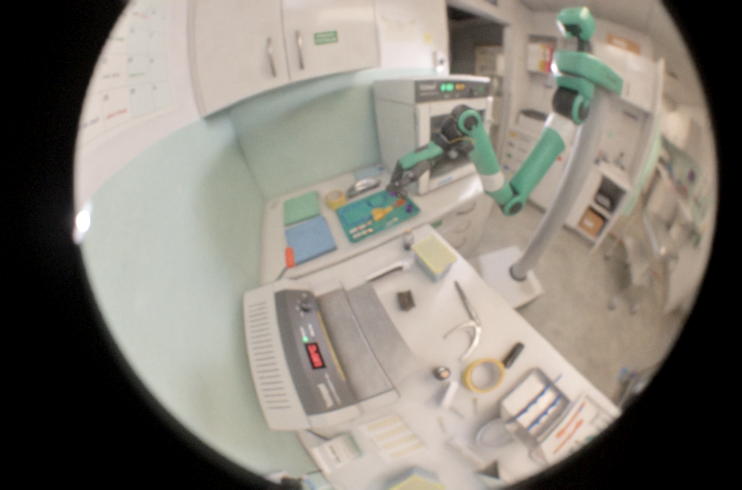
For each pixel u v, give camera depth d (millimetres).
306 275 592
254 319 291
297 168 989
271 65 437
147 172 132
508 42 1356
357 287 493
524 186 525
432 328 409
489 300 451
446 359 326
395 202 870
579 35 249
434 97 685
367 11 502
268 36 393
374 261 623
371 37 570
